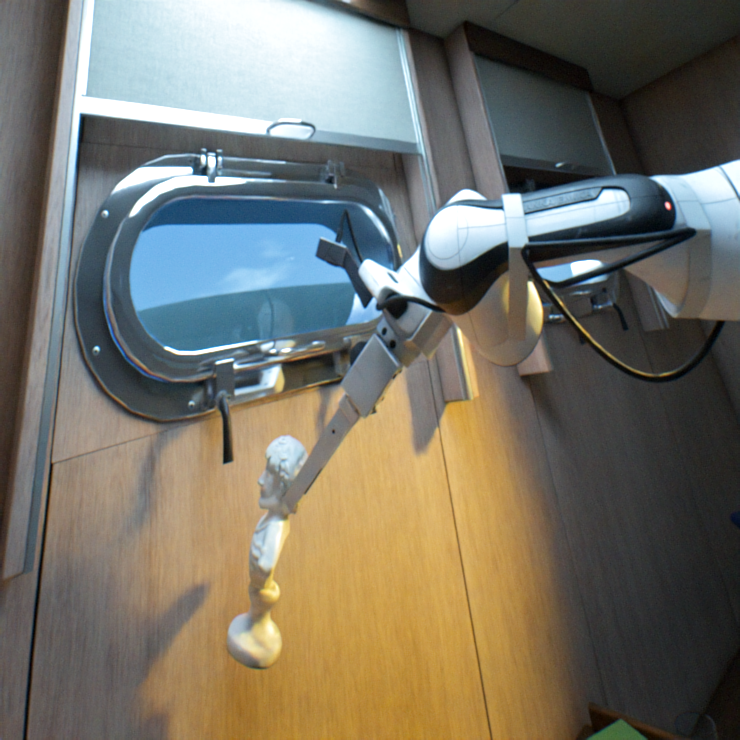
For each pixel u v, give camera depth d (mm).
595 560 1007
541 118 1427
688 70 1890
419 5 1222
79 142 682
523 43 1485
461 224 494
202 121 731
